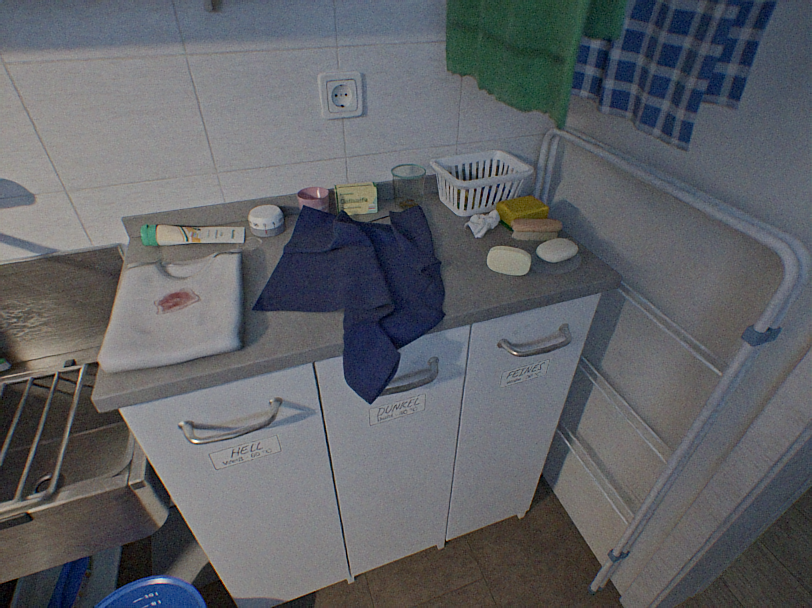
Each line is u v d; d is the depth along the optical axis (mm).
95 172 796
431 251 812
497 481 1121
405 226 903
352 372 663
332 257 814
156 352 597
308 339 649
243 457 747
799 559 1275
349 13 787
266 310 696
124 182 821
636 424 1010
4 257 825
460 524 1194
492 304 716
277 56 788
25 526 733
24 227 808
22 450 998
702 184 745
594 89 654
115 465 971
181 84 764
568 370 934
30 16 654
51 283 866
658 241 851
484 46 523
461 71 593
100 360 581
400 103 908
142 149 800
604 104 624
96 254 863
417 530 1127
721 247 736
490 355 816
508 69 483
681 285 823
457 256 826
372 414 797
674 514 957
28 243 825
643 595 1090
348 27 799
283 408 713
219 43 749
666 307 865
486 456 1028
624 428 1050
